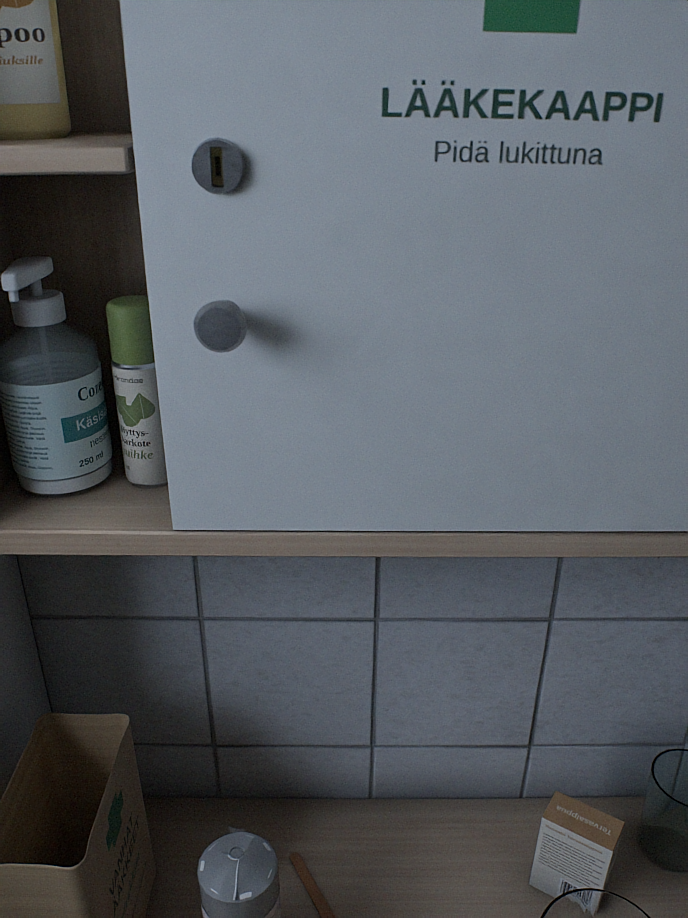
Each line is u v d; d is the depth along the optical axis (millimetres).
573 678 702
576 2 343
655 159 374
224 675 699
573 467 449
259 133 369
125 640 682
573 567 648
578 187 380
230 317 381
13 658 633
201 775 757
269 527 467
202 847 716
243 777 758
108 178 505
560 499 458
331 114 365
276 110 364
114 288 537
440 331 413
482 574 651
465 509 461
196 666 695
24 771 576
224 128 368
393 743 737
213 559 643
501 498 458
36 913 513
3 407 485
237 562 645
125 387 486
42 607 665
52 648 686
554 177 378
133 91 360
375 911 659
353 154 373
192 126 367
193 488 455
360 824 740
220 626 674
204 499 458
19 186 506
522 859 706
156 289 402
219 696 710
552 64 355
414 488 455
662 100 362
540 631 678
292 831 733
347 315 409
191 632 678
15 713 635
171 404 431
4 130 417
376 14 346
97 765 637
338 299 405
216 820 743
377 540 471
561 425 437
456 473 451
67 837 668
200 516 463
